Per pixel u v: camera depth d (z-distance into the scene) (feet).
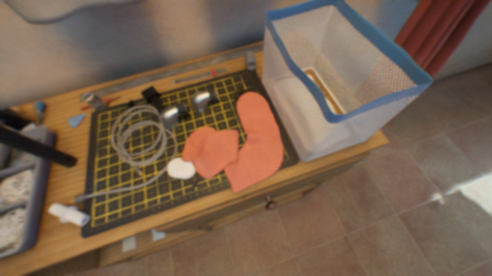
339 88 1.505
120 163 1.391
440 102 4.502
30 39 1.430
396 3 2.286
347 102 1.458
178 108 1.426
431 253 3.119
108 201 1.264
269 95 1.641
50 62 1.606
